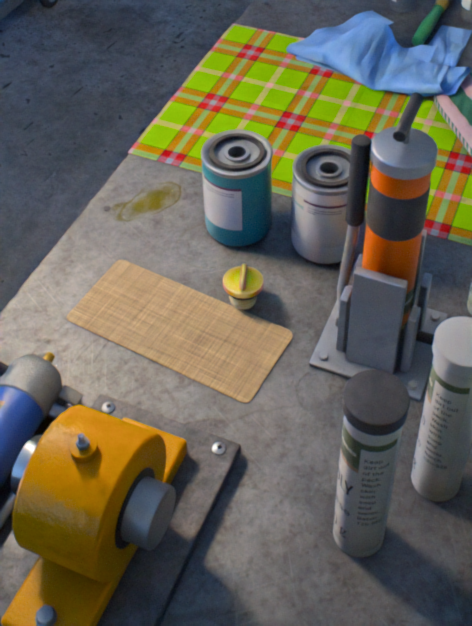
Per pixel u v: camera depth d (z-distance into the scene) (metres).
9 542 0.917
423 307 1.090
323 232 1.185
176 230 1.286
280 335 1.138
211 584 0.899
